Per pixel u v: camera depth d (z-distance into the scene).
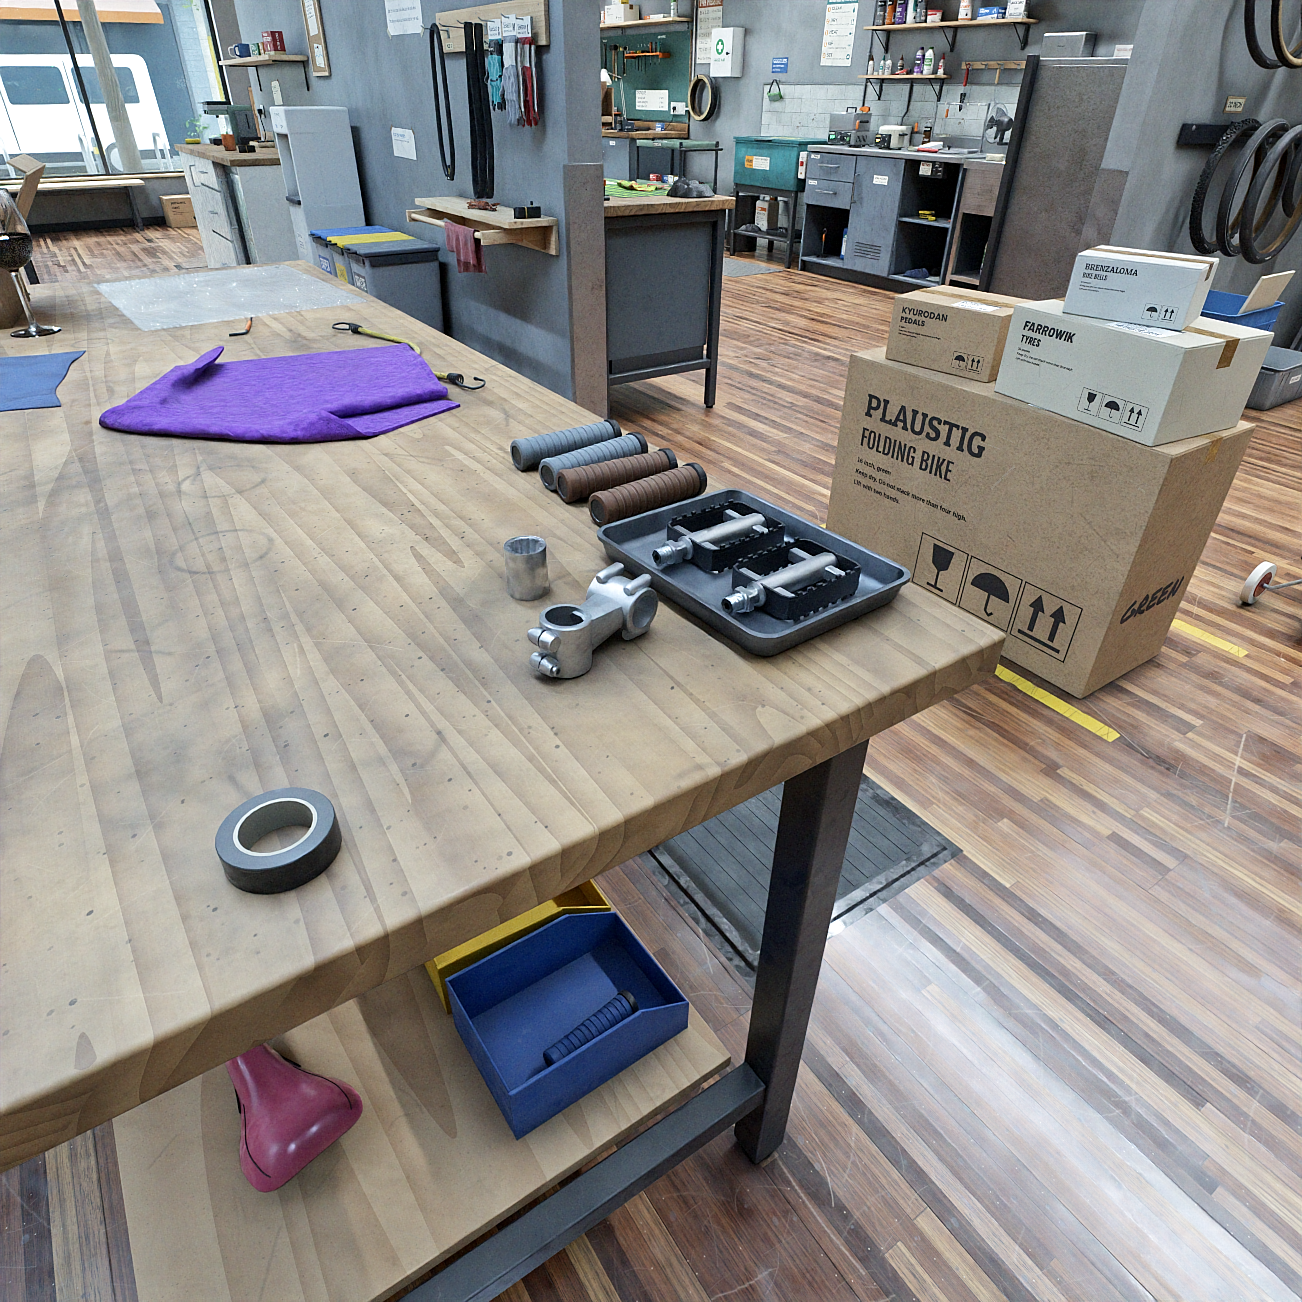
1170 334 1.638
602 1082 0.968
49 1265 1.001
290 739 0.520
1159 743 1.856
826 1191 1.086
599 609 0.585
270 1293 0.793
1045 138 3.522
